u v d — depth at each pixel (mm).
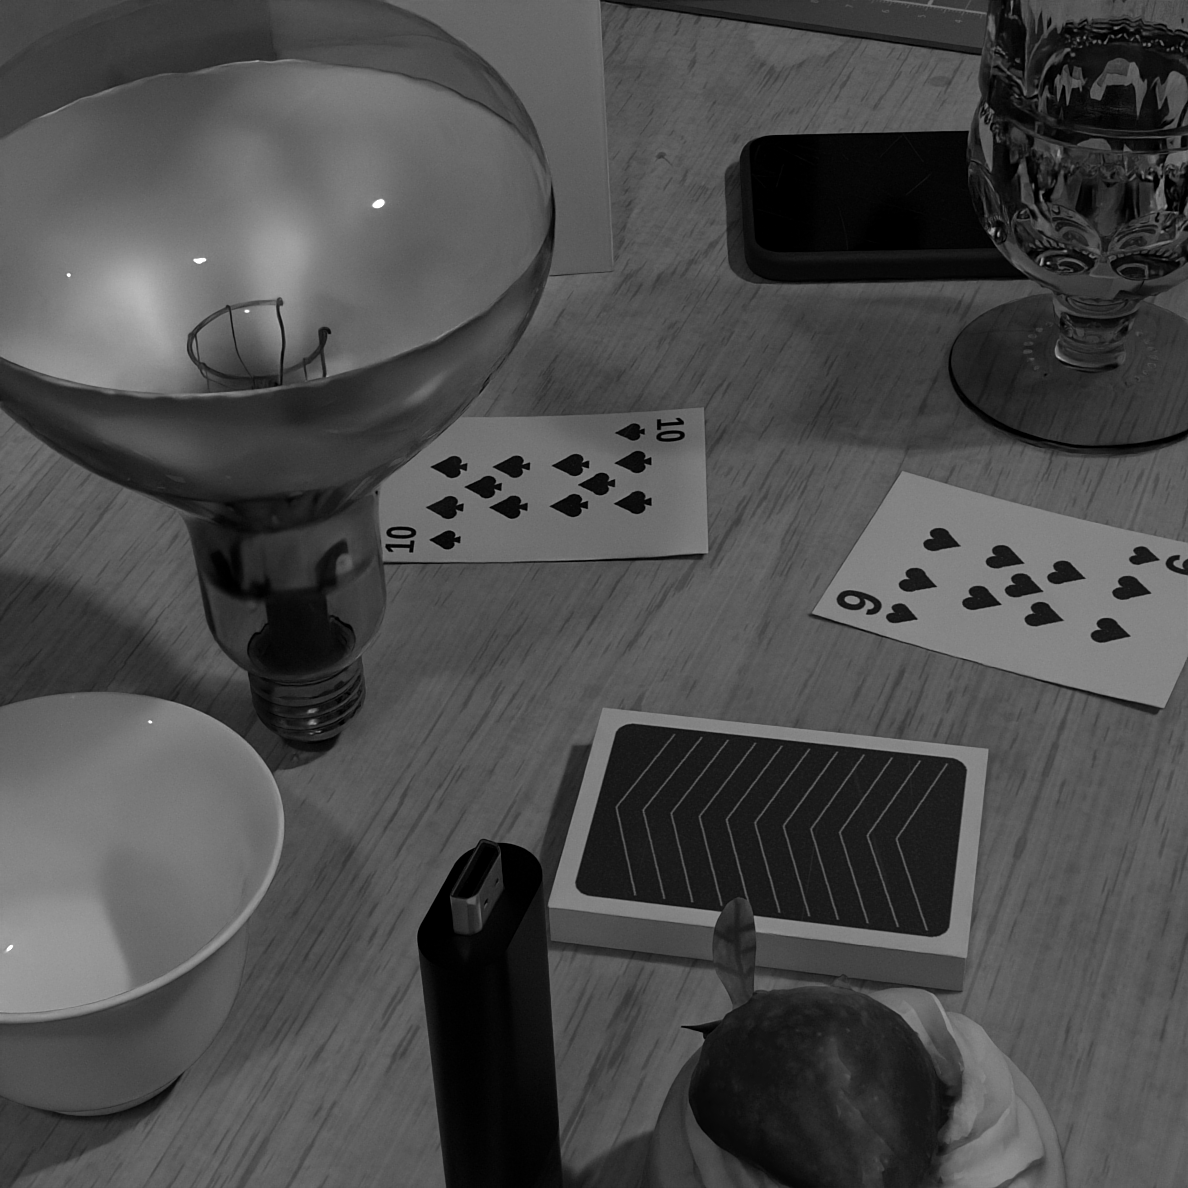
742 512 648
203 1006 480
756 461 665
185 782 511
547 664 605
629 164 788
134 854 526
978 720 584
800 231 735
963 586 621
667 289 731
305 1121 501
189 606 627
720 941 455
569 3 706
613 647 609
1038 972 524
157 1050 477
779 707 590
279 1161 494
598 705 593
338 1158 494
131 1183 491
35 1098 481
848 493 653
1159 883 542
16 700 602
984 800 564
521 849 421
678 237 753
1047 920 535
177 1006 471
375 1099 505
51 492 666
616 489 656
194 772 508
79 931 527
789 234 734
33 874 524
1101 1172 484
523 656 608
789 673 599
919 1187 419
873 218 739
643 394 691
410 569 635
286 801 572
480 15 706
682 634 612
